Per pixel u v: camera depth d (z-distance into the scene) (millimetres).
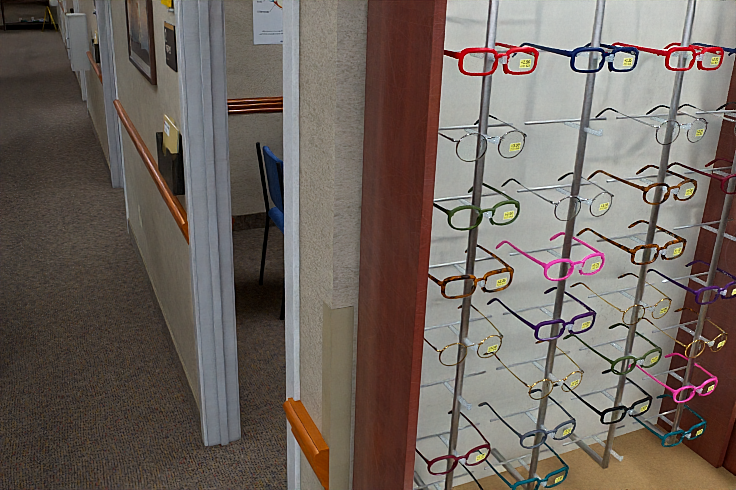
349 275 1197
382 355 1138
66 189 5610
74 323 3573
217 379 2608
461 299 1274
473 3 1078
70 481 2490
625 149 1313
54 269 4177
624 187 1346
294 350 1407
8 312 3653
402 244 1021
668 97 1313
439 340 1287
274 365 3276
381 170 1056
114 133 5531
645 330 1522
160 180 2860
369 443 1240
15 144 6895
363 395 1238
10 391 2990
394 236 1043
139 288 3980
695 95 1340
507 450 1471
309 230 1266
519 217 1263
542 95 1191
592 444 1584
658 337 1549
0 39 15579
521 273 1312
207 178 2325
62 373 3140
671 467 1513
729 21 1311
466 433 1402
